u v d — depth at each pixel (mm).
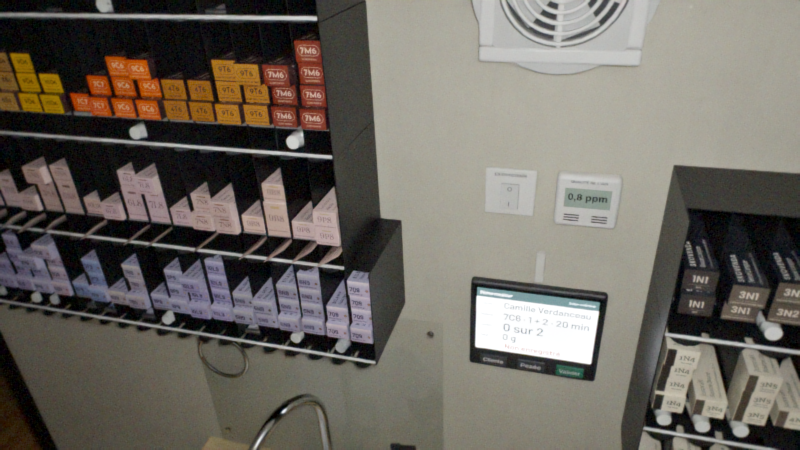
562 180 939
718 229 830
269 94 832
